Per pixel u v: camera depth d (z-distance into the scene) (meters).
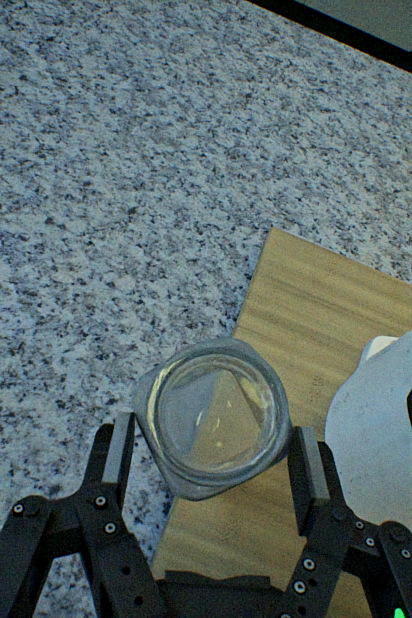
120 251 0.424
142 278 0.417
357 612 0.316
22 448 0.333
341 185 0.526
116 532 0.154
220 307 0.421
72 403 0.355
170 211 0.457
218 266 0.440
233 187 0.489
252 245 0.460
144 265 0.423
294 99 0.576
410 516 0.313
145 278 0.417
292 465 0.206
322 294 0.429
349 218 0.506
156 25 0.581
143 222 0.444
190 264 0.434
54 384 0.358
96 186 0.451
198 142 0.507
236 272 0.442
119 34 0.557
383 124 0.593
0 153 0.443
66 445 0.341
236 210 0.476
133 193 0.457
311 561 0.148
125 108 0.505
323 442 0.204
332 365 0.398
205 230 0.456
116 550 0.144
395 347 0.358
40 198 0.430
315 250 0.451
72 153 0.462
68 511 0.164
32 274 0.395
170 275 0.424
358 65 0.639
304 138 0.548
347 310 0.427
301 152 0.536
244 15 0.632
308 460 0.189
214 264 0.440
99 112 0.494
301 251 0.446
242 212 0.476
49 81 0.498
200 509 0.324
